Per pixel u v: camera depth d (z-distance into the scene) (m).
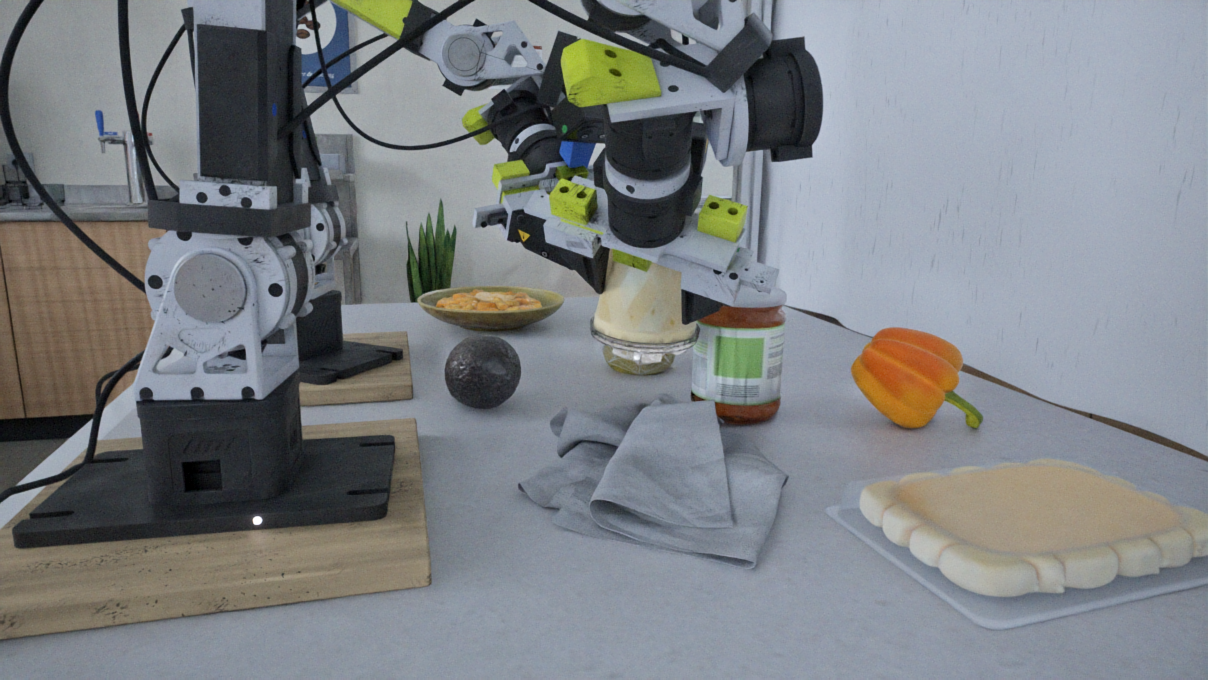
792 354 0.978
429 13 0.743
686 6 0.435
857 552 0.478
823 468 0.610
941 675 0.363
